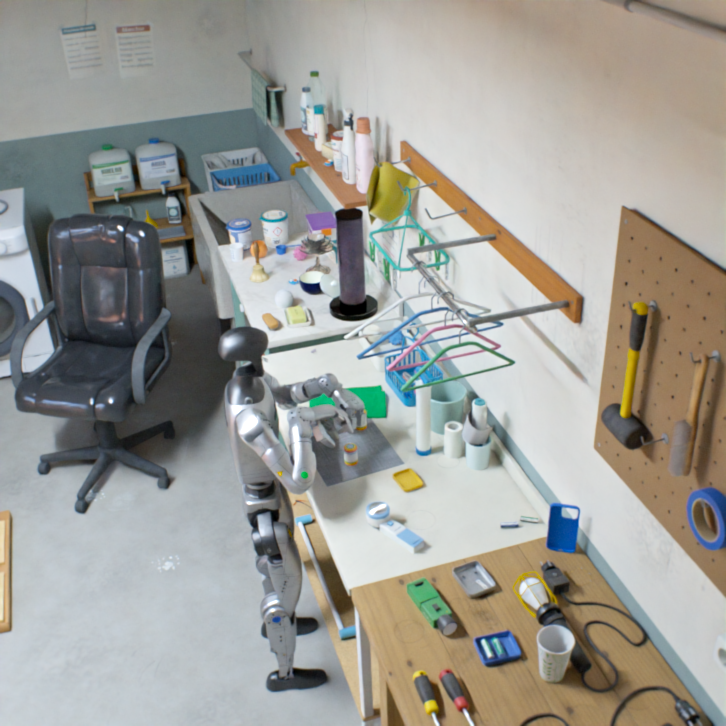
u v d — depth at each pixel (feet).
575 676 6.534
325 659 10.415
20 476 13.459
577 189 6.598
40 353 15.677
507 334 8.335
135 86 17.369
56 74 16.814
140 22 16.825
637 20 5.484
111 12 16.582
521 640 6.838
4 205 15.187
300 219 15.357
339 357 10.693
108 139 17.703
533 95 6.959
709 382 5.361
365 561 7.842
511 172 7.598
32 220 18.015
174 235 17.930
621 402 6.407
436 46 8.621
